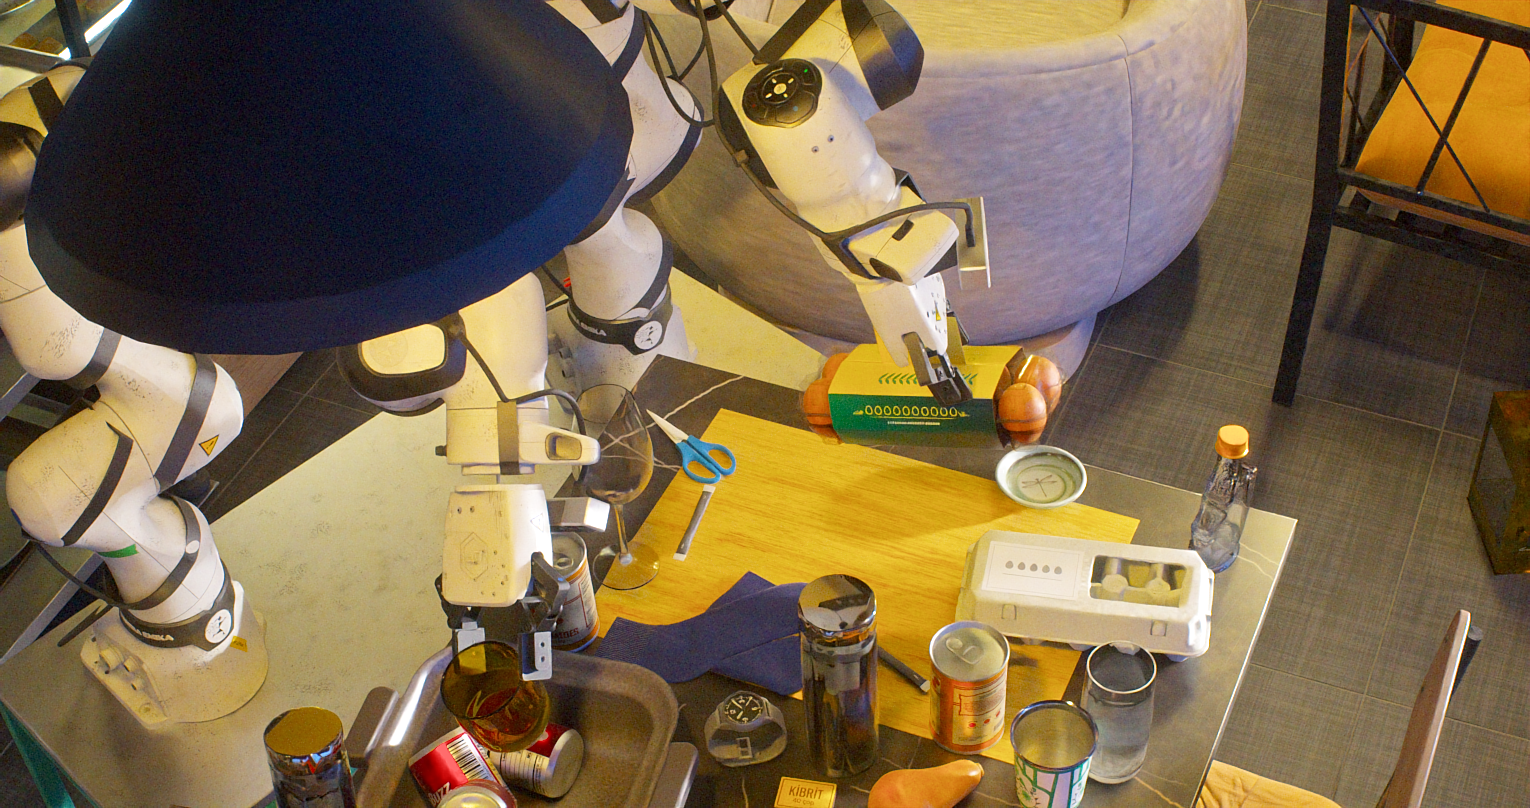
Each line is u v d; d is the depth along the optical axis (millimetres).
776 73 1639
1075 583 1991
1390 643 2956
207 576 2056
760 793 1911
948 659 1881
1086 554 2019
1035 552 2025
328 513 2364
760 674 1998
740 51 2977
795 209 3071
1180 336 3484
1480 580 3035
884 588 2092
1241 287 3572
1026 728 1861
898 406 1878
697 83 3061
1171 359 3442
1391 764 2793
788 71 1635
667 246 2381
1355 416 3316
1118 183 3052
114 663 2140
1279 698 2895
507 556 1717
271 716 2142
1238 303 3541
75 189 900
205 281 863
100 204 886
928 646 2031
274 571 2299
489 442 1724
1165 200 3148
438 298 876
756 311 3433
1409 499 3170
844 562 2121
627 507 2198
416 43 879
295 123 859
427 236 873
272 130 858
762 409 2301
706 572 2121
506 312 1731
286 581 2287
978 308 3142
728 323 2575
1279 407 3341
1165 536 2124
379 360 1711
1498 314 3486
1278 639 2976
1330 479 3213
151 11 881
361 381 1718
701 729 1971
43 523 1884
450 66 888
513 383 1734
